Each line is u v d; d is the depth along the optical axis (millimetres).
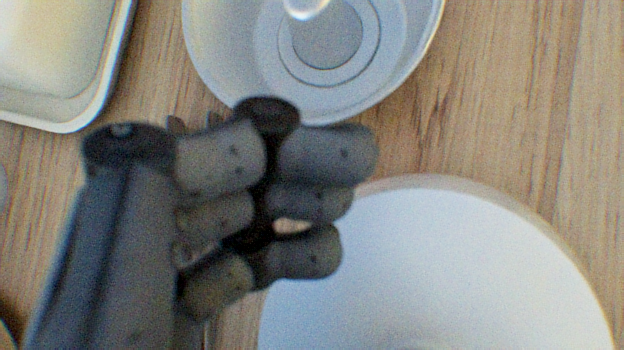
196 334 87
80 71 227
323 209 90
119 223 54
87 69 230
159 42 236
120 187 60
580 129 186
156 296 51
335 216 92
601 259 180
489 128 194
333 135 78
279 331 126
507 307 109
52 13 208
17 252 243
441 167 197
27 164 247
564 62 190
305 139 78
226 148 72
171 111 231
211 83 180
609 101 185
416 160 200
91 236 55
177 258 58
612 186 181
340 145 78
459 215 118
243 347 209
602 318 111
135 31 240
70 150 242
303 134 78
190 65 231
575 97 188
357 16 208
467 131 196
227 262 93
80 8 220
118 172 62
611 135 183
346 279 119
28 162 247
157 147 67
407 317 112
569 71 189
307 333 120
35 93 244
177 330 83
